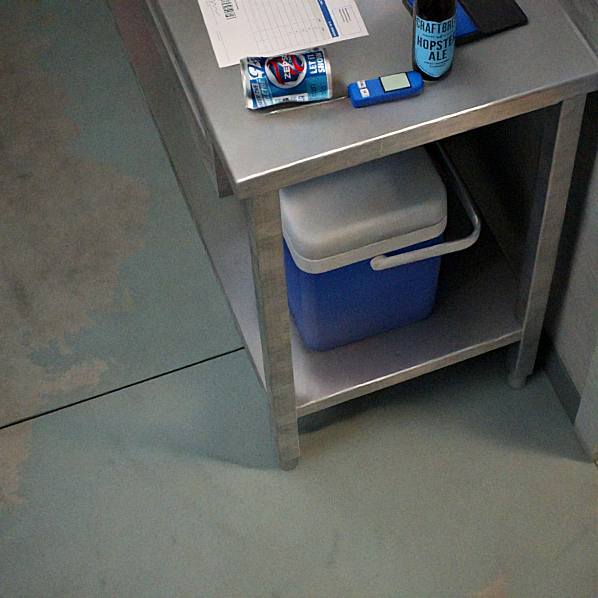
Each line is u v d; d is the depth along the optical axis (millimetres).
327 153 1810
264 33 1928
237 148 1819
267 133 1831
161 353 2707
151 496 2542
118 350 2714
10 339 2736
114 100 3063
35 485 2561
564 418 2599
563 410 2608
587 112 2084
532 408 2613
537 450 2565
